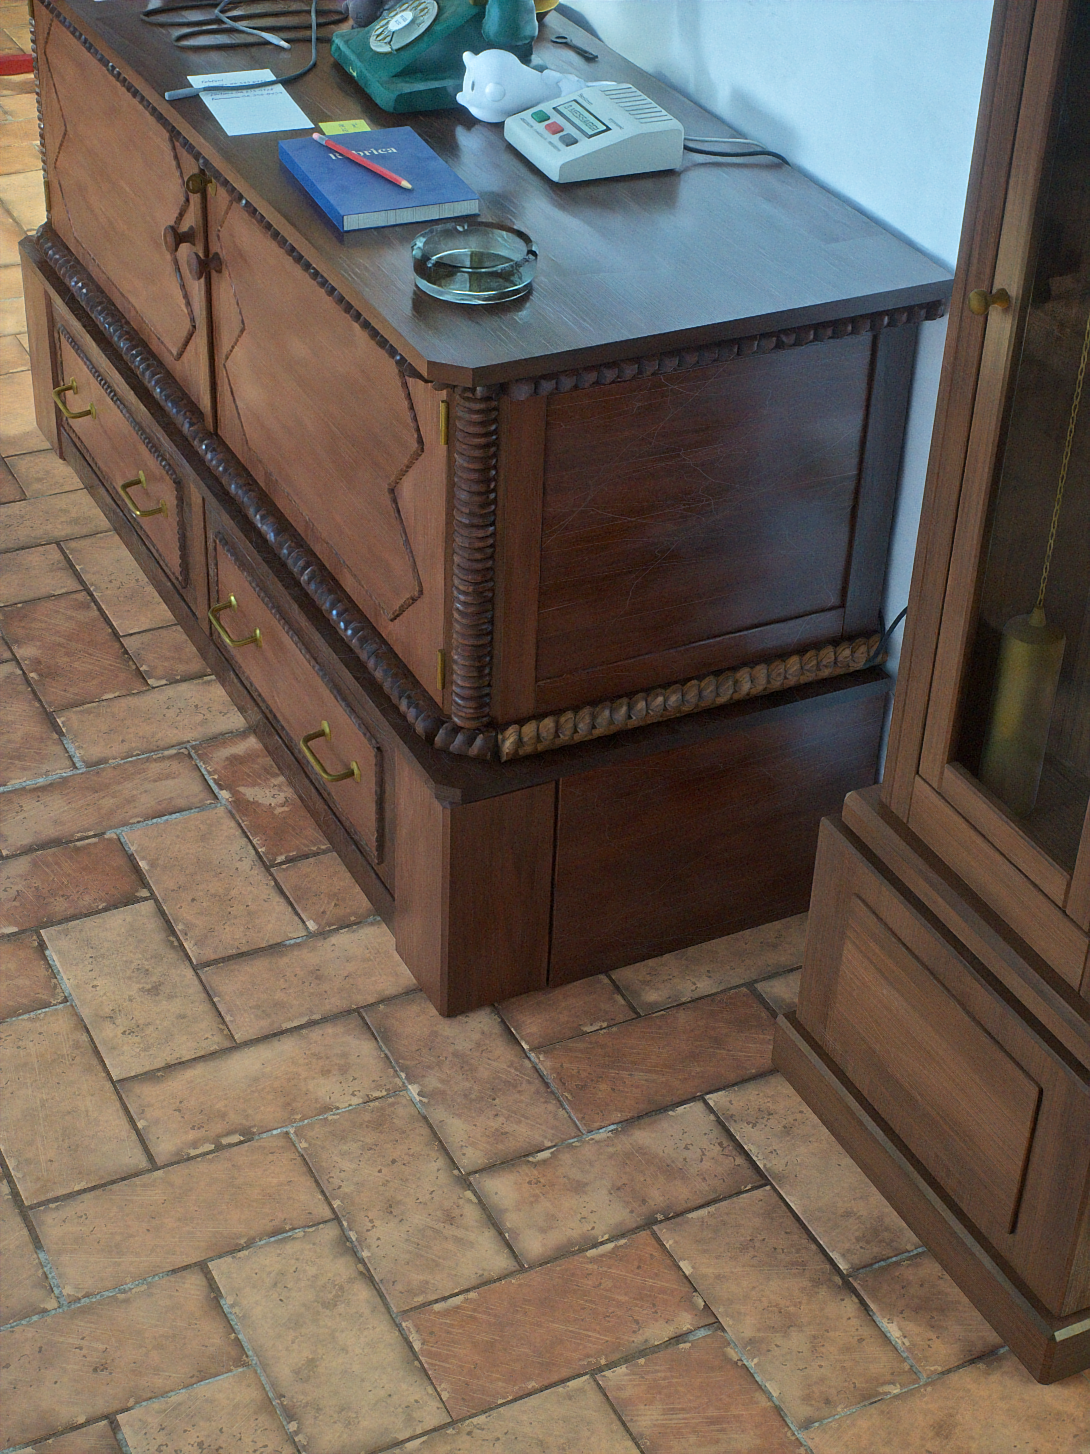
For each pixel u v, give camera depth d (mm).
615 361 2175
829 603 2523
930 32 2269
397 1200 2321
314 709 2696
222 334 2784
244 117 2578
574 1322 2202
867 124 2400
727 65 2618
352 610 2570
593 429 2258
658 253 2313
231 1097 2433
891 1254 2285
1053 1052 2040
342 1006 2554
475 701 2366
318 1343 2171
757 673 2498
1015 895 2095
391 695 2457
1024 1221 2140
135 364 3062
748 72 2582
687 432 2312
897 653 2578
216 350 2820
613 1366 2162
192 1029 2516
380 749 2532
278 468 2701
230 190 2503
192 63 2716
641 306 2210
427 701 2425
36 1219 2285
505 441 2213
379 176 2405
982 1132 2158
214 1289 2222
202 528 2946
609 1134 2407
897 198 2382
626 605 2395
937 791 2179
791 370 2330
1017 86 1834
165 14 2856
